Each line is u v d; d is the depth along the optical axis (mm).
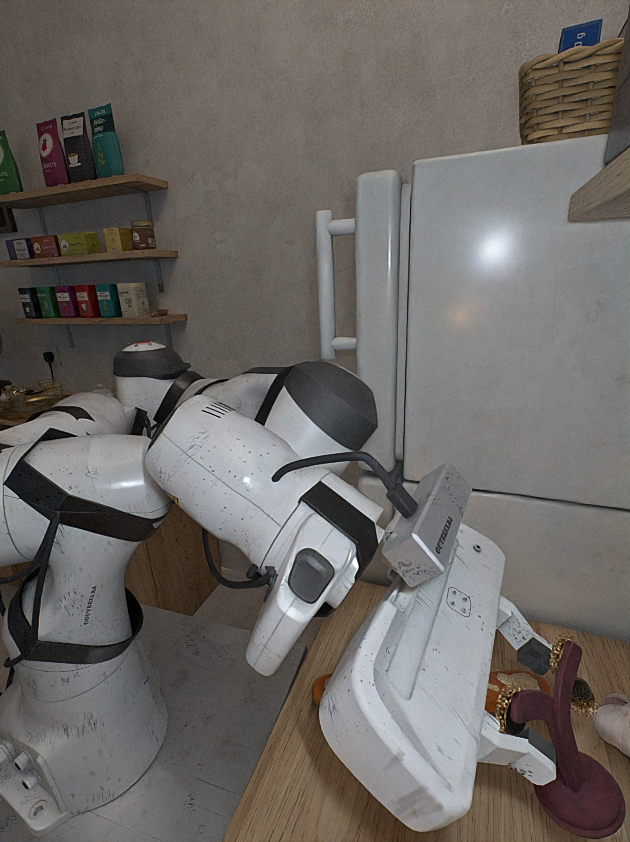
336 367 376
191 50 1237
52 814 425
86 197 1492
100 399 575
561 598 516
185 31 1226
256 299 1423
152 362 638
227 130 1274
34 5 1373
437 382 486
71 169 1394
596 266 395
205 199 1373
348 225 500
